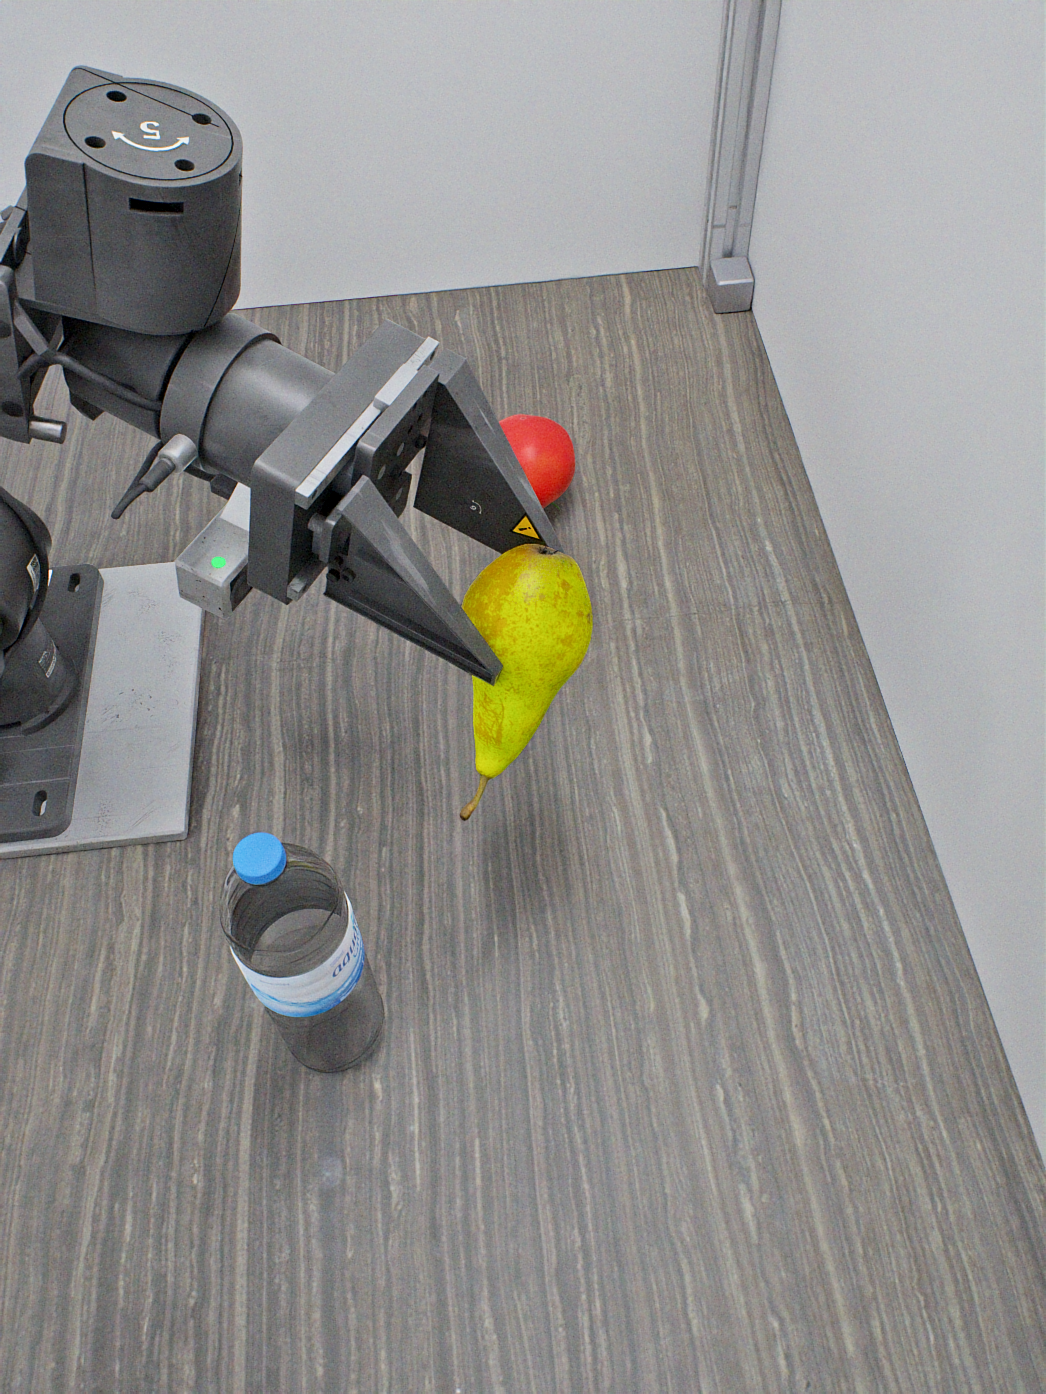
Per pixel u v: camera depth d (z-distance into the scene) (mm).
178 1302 506
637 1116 542
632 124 816
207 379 443
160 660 695
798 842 620
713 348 855
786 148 753
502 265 894
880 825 624
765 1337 489
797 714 667
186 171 398
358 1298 503
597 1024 568
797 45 711
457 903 608
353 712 680
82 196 390
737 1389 479
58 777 638
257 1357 493
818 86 680
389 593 466
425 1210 522
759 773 646
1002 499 495
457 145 816
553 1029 567
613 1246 511
